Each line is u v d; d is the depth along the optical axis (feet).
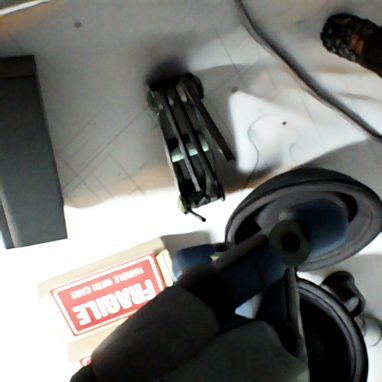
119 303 1.166
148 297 1.184
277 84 1.086
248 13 0.986
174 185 1.138
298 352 0.415
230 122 1.099
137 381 0.365
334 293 1.420
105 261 1.159
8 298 1.158
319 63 1.091
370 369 1.617
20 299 1.170
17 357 1.257
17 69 0.817
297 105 1.128
